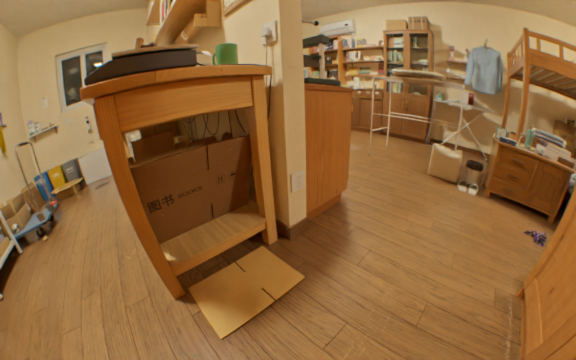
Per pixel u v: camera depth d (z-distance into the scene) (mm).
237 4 637
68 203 1501
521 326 350
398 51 2778
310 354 498
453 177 1509
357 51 3360
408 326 532
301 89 748
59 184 1738
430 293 630
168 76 420
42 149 1539
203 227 846
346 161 1220
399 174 1723
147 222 530
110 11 1498
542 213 915
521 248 689
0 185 682
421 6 2063
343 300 671
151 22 1139
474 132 2414
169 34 981
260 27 633
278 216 1013
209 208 842
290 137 793
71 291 584
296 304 671
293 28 611
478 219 1005
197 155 651
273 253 920
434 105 2780
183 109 518
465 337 427
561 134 1086
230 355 493
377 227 1050
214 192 810
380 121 3357
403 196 1346
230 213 945
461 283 631
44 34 877
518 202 1123
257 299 686
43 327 354
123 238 1005
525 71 852
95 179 2079
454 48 1999
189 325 576
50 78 1290
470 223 981
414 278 712
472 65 1865
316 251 920
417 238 933
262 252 917
